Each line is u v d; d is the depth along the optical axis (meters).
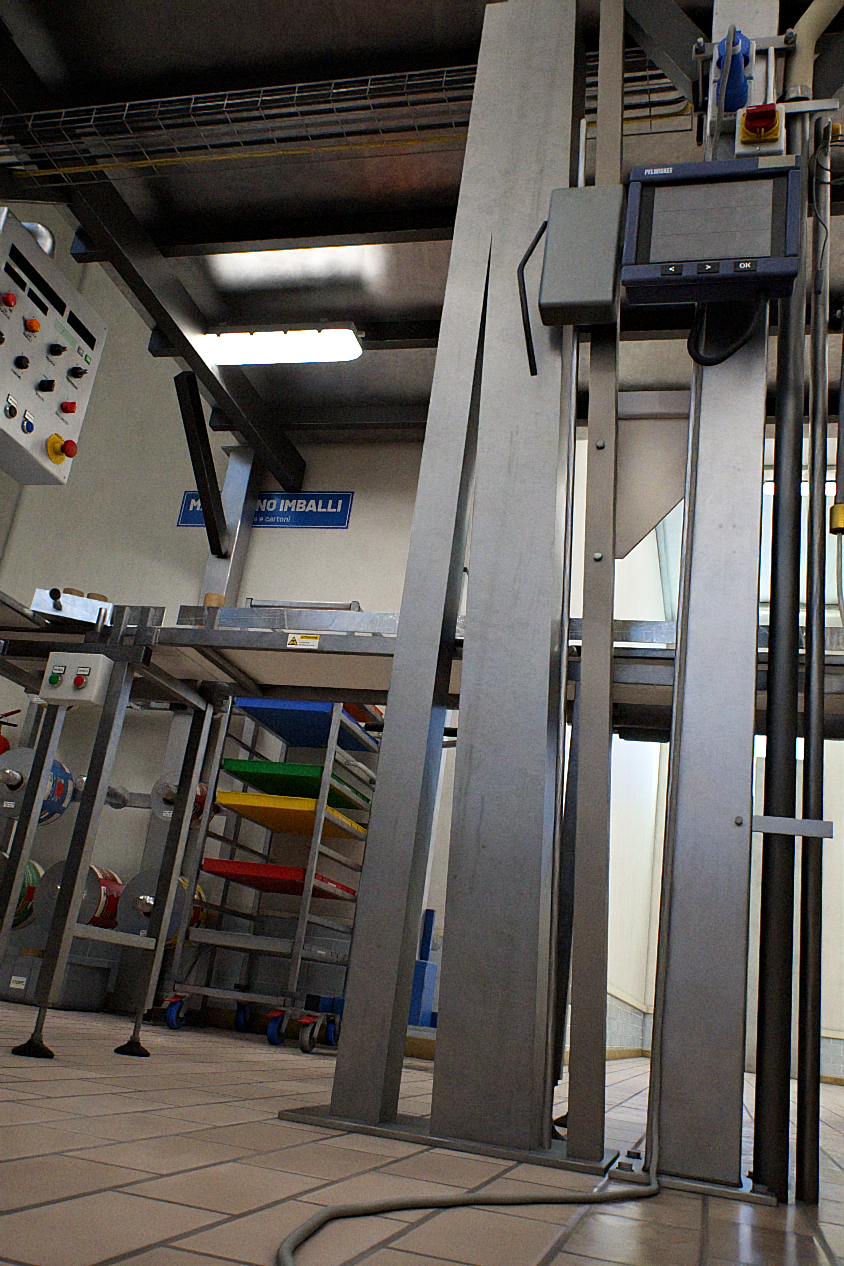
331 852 4.025
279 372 4.681
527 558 1.860
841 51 2.177
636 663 2.096
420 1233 0.926
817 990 1.583
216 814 4.474
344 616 2.250
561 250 1.962
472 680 1.805
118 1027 3.379
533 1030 1.586
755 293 1.830
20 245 2.189
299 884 3.933
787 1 2.724
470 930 1.660
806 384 4.253
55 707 2.751
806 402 4.324
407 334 4.181
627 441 2.005
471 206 2.192
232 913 4.182
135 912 4.184
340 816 4.132
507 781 1.729
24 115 2.963
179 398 4.601
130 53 3.154
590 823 1.683
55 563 5.378
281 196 3.639
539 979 1.635
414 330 4.179
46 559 5.401
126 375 5.703
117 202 3.558
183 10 2.989
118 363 5.746
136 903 4.066
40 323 2.262
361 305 4.152
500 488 1.921
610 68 2.218
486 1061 1.587
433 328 4.161
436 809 3.787
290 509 5.146
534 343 2.013
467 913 1.670
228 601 4.938
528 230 2.110
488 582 1.862
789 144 2.055
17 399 2.200
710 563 1.781
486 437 1.966
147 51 3.139
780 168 1.843
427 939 3.677
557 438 1.929
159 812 4.288
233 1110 1.623
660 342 4.122
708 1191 1.424
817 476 1.862
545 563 1.848
